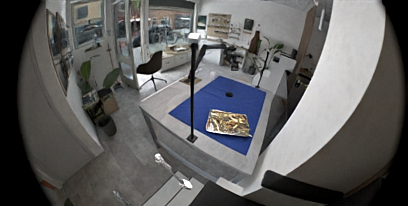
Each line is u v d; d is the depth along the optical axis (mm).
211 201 344
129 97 2202
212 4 3589
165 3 2781
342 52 194
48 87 320
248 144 762
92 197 494
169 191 822
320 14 1674
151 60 2083
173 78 3102
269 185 253
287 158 376
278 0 2201
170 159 1308
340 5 156
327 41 309
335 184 181
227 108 1075
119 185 815
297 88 1206
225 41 4033
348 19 133
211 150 704
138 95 2305
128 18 1485
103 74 1805
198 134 801
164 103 1031
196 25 4392
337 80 216
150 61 2080
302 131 365
